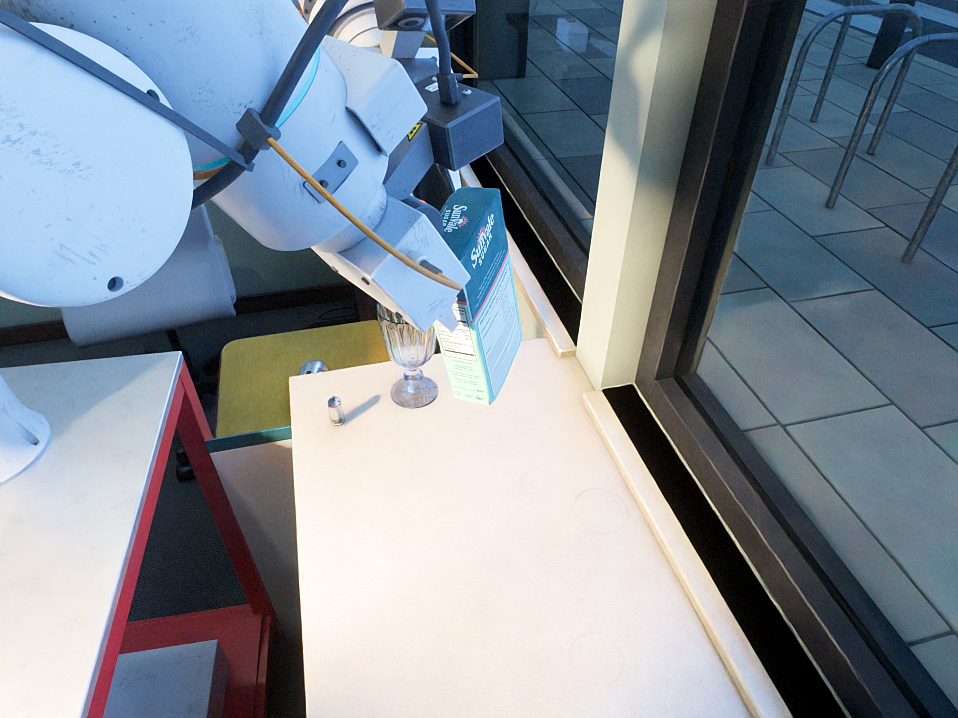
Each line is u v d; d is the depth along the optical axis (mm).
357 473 886
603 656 698
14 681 656
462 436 940
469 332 526
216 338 2521
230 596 1700
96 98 234
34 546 775
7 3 237
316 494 858
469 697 664
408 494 860
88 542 780
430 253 402
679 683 677
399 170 409
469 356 550
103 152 240
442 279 334
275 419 1419
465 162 416
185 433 1118
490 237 519
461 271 430
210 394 2282
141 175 254
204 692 1275
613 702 662
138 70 248
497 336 567
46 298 239
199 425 1114
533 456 912
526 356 1079
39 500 826
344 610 735
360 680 676
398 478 880
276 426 1403
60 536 786
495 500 854
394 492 862
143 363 1030
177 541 1825
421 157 414
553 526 824
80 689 650
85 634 693
